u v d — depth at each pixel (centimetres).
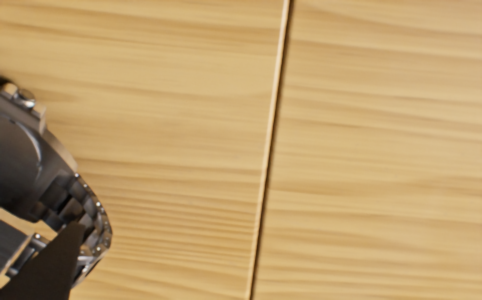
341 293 27.1
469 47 22.7
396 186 25.0
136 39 23.0
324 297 27.3
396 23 22.5
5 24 22.9
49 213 24.8
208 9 22.5
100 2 22.5
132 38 23.0
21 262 21.7
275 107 24.1
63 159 23.9
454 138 24.2
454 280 26.7
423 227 25.7
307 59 23.1
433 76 23.2
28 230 21.2
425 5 22.2
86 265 22.4
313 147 24.5
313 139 24.3
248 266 26.7
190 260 26.7
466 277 26.6
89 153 24.9
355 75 23.3
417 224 25.7
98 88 23.8
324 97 23.7
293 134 24.3
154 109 24.1
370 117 23.9
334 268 26.7
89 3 22.5
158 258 26.7
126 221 26.1
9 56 23.4
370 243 26.1
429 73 23.2
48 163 24.0
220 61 23.2
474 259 26.3
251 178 25.1
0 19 22.9
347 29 22.6
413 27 22.5
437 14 22.3
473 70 23.1
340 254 26.4
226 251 26.5
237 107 23.9
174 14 22.6
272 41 22.9
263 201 25.7
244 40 22.9
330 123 24.1
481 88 23.3
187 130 24.4
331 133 24.2
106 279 27.2
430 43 22.7
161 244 26.4
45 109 23.7
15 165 23.9
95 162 25.0
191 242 26.4
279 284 27.1
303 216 25.7
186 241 26.3
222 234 26.2
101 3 22.5
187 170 25.0
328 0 22.2
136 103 24.0
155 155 24.8
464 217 25.5
